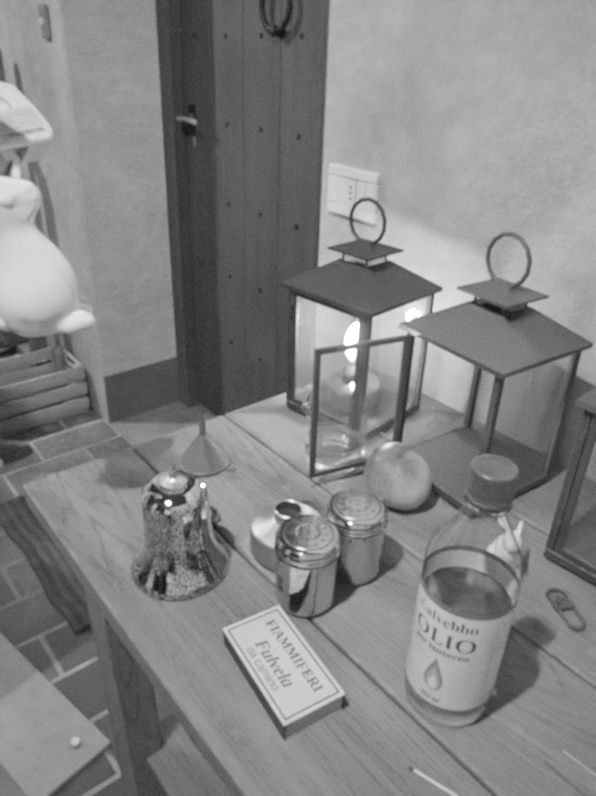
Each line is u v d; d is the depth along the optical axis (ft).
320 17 4.868
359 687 1.885
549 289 2.798
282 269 6.160
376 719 1.793
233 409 7.697
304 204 5.642
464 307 2.499
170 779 3.303
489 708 1.832
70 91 6.132
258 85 5.663
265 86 5.594
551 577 2.308
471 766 1.679
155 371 8.046
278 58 5.363
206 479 2.770
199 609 2.130
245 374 7.254
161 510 2.056
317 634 2.054
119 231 7.019
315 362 2.440
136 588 2.202
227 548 2.395
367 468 2.585
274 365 6.738
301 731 1.751
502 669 1.953
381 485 2.519
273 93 5.540
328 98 3.497
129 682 3.069
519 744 1.735
